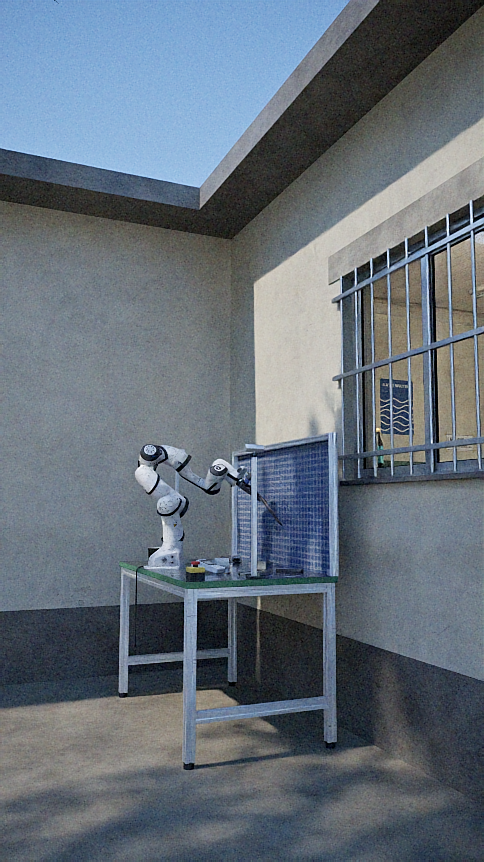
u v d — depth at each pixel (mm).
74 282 4774
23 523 4489
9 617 4394
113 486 4746
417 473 3160
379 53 3122
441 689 2852
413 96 3228
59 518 4582
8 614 4393
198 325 5112
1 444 4482
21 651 4403
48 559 4529
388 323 3271
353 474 3649
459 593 2789
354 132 3697
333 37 3137
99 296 4835
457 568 2807
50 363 4656
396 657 3140
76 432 4681
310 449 3616
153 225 5028
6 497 4463
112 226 4921
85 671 4548
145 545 4795
